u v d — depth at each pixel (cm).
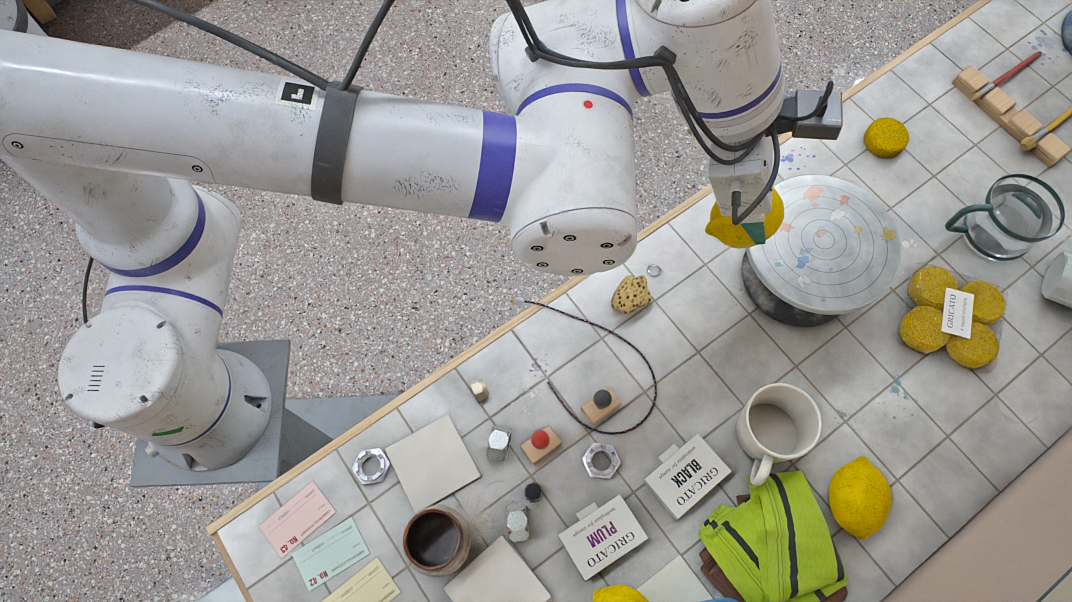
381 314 205.4
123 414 90.5
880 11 243.5
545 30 60.1
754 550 92.8
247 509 98.5
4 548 183.0
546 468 99.7
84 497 187.6
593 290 109.7
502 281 208.5
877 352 104.9
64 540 183.5
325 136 50.6
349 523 97.3
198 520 184.8
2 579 180.1
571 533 94.4
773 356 105.1
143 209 88.6
